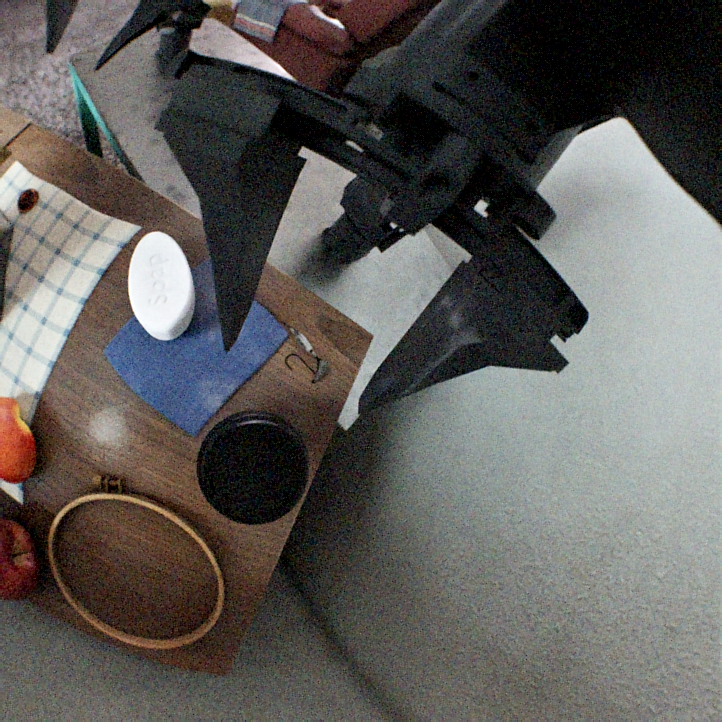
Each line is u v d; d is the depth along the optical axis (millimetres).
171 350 202
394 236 276
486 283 90
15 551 72
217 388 219
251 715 144
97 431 162
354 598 424
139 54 181
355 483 624
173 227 207
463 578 304
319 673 280
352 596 430
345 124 50
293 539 705
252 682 209
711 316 155
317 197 349
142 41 174
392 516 478
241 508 126
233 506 124
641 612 105
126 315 183
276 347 250
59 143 121
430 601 317
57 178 131
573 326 91
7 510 90
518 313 69
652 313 244
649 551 140
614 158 358
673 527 129
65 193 140
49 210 132
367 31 553
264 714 154
